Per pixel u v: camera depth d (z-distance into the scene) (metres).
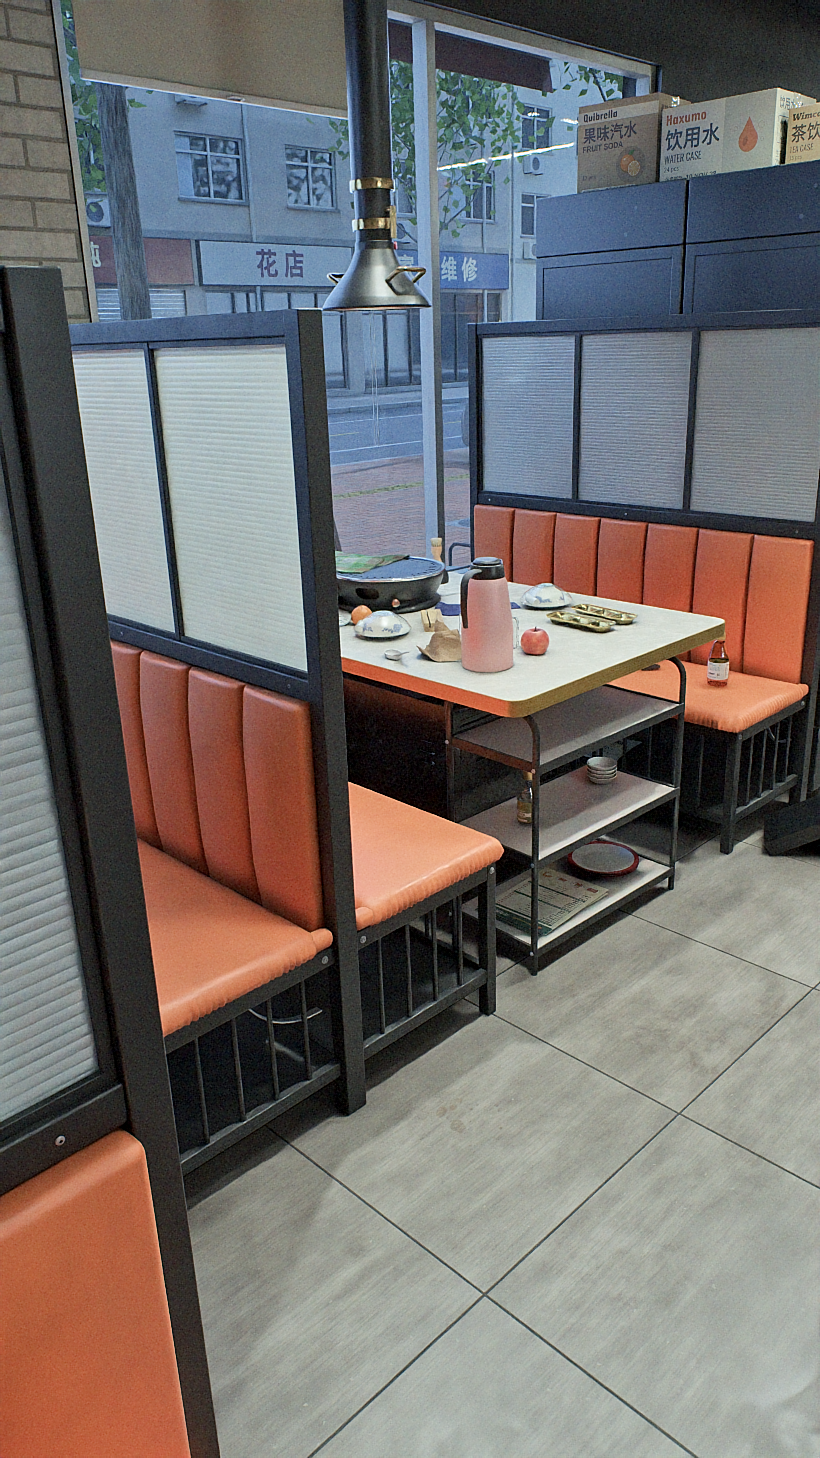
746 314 3.176
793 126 3.227
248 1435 1.545
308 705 1.905
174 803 2.272
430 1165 2.042
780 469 3.247
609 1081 2.256
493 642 2.488
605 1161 2.038
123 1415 0.899
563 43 4.205
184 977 1.865
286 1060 2.191
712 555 3.425
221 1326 1.720
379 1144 2.100
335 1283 1.792
